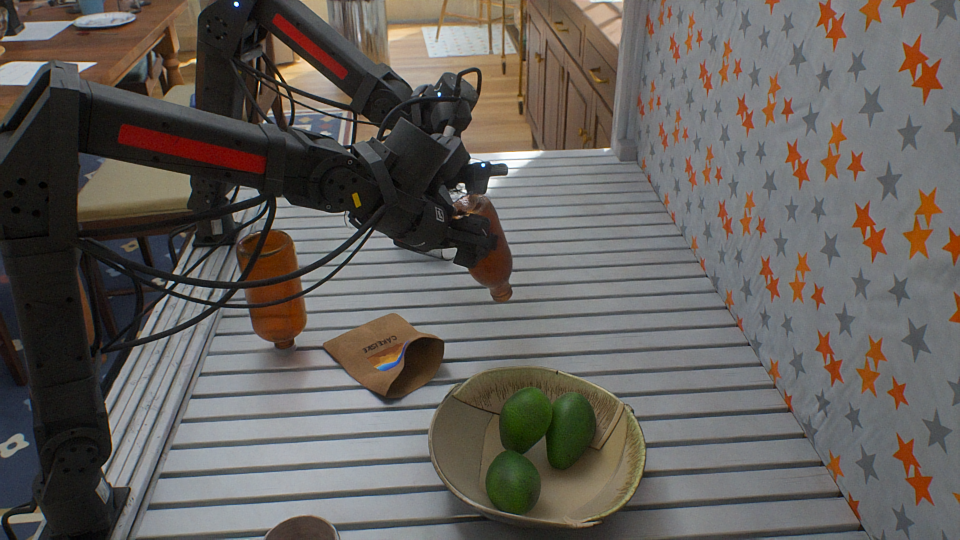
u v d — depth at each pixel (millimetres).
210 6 987
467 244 817
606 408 846
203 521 779
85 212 2062
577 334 1055
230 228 1222
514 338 1051
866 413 746
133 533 756
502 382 883
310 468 851
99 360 683
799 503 789
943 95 611
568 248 1251
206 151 616
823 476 820
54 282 599
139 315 685
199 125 604
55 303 607
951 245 610
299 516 705
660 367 984
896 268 685
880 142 700
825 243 809
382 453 858
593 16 2107
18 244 571
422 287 1155
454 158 803
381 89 1027
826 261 809
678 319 1074
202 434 888
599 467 818
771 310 951
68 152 540
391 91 1026
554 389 881
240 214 1308
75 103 530
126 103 570
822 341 826
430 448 775
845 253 770
